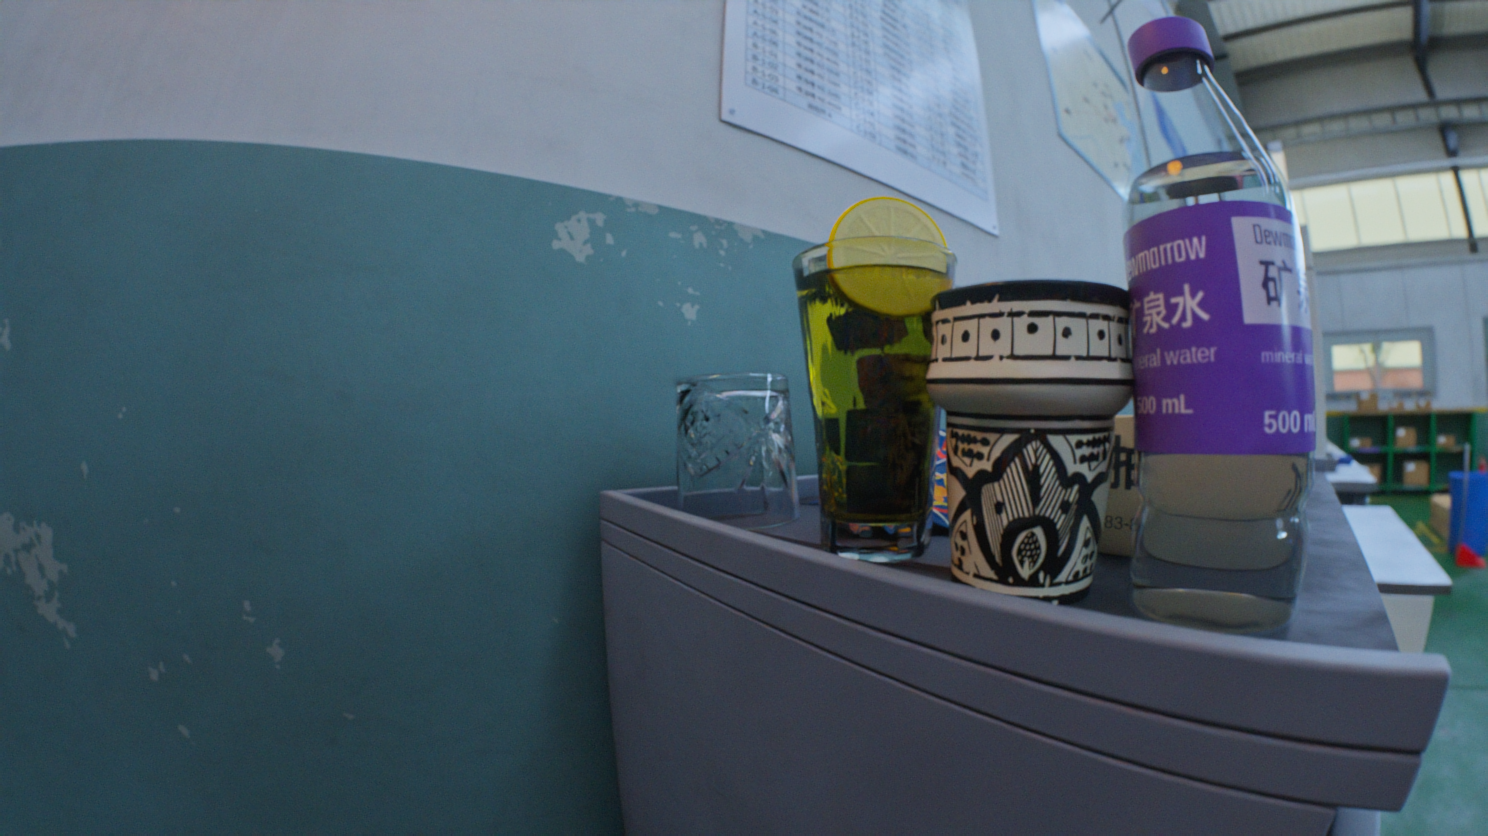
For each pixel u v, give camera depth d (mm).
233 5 209
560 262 382
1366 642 96
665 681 297
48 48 103
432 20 310
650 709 315
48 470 147
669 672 292
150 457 203
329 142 274
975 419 186
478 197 343
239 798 205
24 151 111
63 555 149
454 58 324
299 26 247
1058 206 954
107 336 182
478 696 329
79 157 150
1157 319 147
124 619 177
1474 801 370
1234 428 125
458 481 334
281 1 234
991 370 172
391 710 290
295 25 245
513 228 359
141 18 159
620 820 387
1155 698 102
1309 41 7057
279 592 253
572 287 388
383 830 268
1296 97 8095
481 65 337
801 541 293
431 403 324
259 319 253
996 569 182
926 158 668
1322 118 7387
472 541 338
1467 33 3729
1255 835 73
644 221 425
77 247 160
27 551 127
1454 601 1362
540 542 368
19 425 130
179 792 174
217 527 231
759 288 496
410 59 303
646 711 320
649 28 425
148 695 178
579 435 390
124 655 172
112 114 163
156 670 187
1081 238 1025
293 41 247
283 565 257
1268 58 8129
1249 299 122
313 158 268
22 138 107
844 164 569
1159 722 100
